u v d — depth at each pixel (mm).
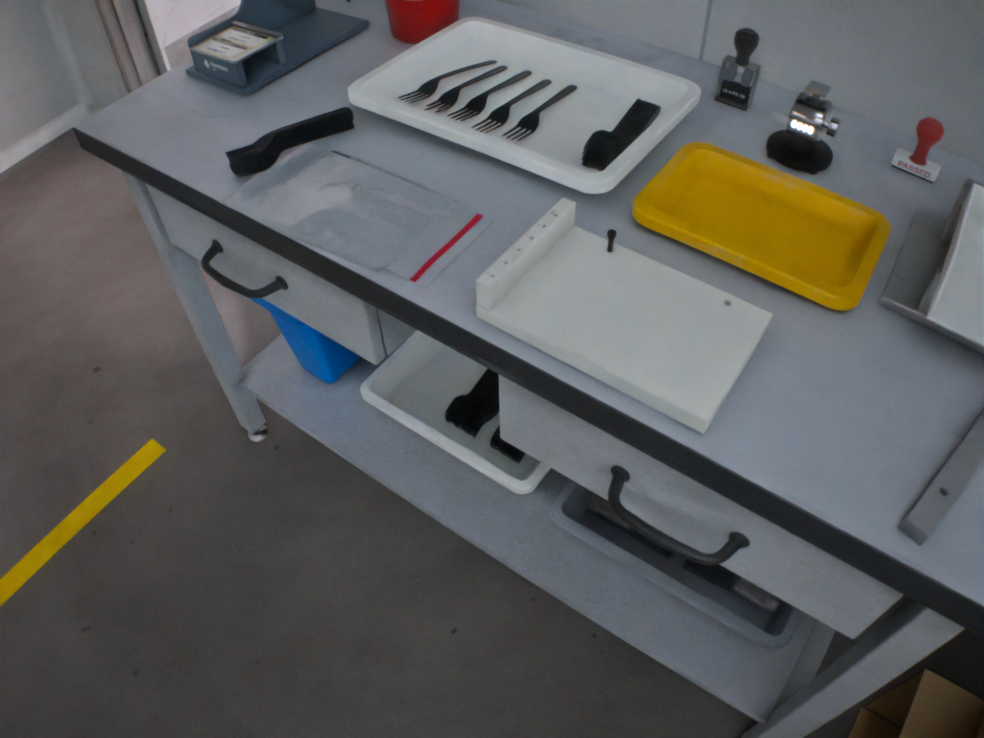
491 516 1139
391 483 1181
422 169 786
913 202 741
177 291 1143
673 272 644
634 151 732
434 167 788
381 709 1124
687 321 606
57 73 2224
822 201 710
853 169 779
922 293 631
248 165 777
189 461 1438
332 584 1266
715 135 822
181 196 813
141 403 1537
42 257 1876
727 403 573
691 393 557
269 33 911
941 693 882
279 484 1401
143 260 1845
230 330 1669
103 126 886
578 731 1094
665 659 983
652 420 565
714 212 721
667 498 670
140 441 1472
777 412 566
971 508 501
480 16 1043
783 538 599
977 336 527
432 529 1333
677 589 999
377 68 862
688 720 1096
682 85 825
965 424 551
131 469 1427
